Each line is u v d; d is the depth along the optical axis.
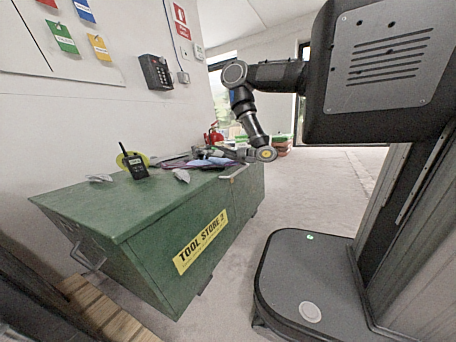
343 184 1.492
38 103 0.579
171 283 0.457
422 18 0.157
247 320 0.552
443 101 0.179
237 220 0.819
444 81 0.172
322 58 0.200
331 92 0.211
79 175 0.706
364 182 1.493
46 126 0.603
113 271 0.537
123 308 0.625
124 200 0.444
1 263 0.283
